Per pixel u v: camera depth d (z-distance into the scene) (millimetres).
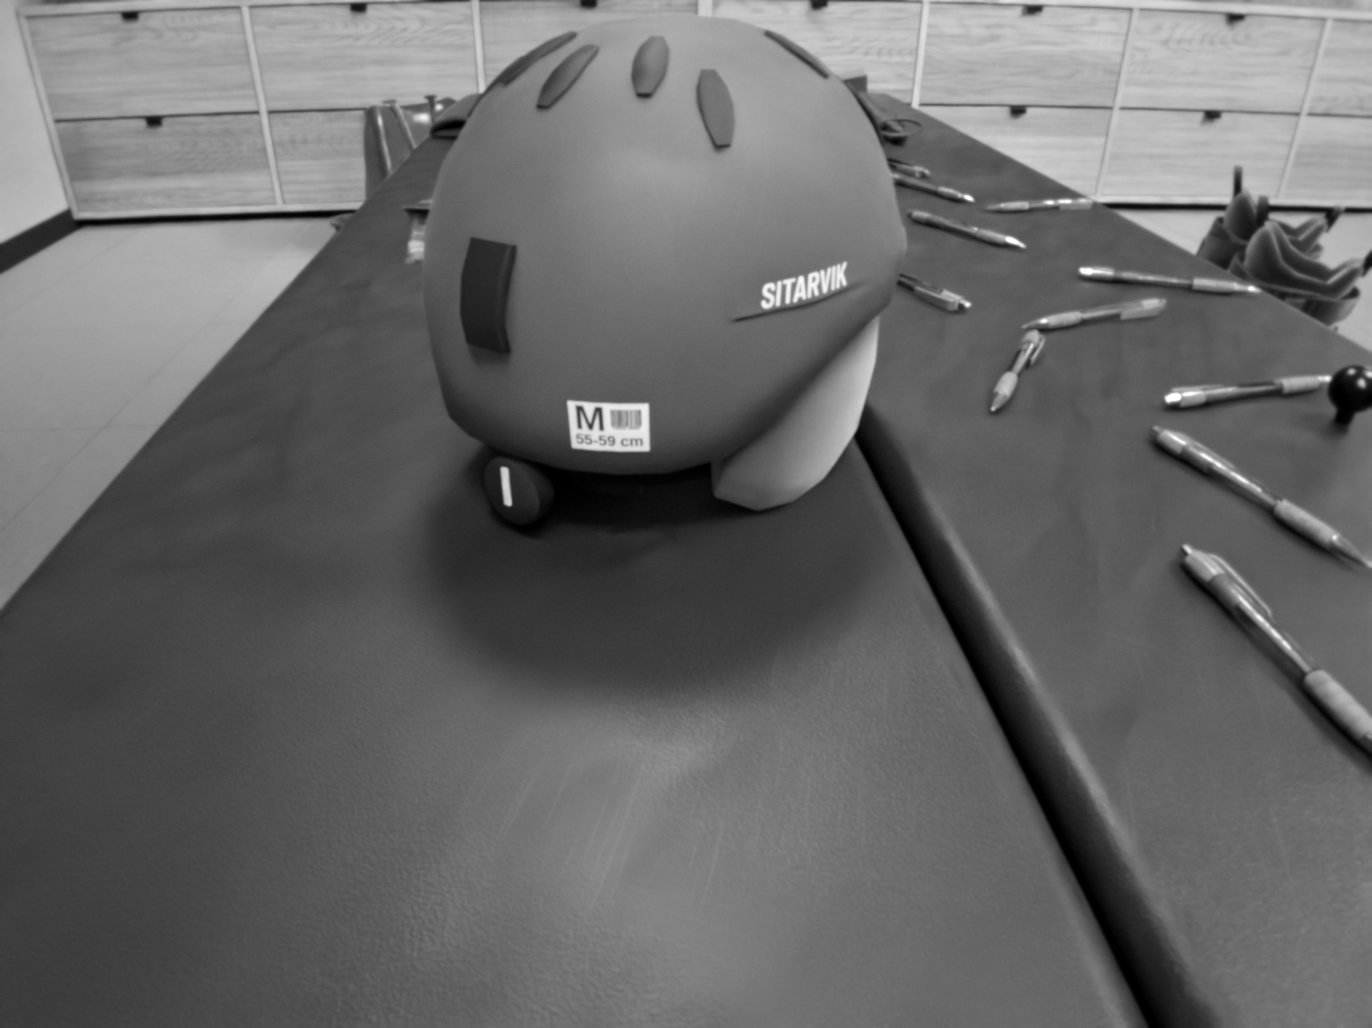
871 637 373
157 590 397
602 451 391
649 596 396
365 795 302
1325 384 583
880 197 424
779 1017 239
